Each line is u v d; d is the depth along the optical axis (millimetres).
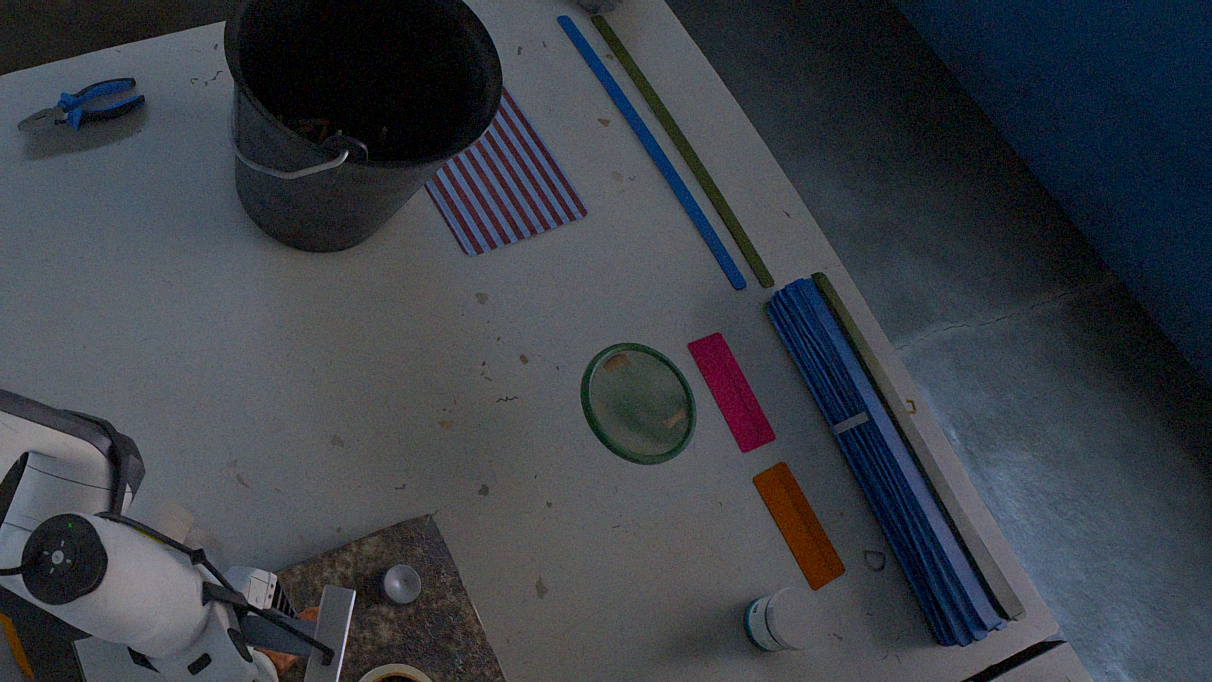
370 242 1155
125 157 1208
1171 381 1846
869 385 1009
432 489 1036
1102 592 1666
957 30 2155
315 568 962
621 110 1228
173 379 1092
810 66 2211
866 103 2165
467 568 1001
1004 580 917
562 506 1023
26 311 1129
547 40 1280
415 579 941
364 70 1121
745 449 1039
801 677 936
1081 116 1934
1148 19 1764
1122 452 1782
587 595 984
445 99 1029
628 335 1101
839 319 1046
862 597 967
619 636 965
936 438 1037
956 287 1953
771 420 1054
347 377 1089
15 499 775
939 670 930
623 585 987
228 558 1014
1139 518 1724
